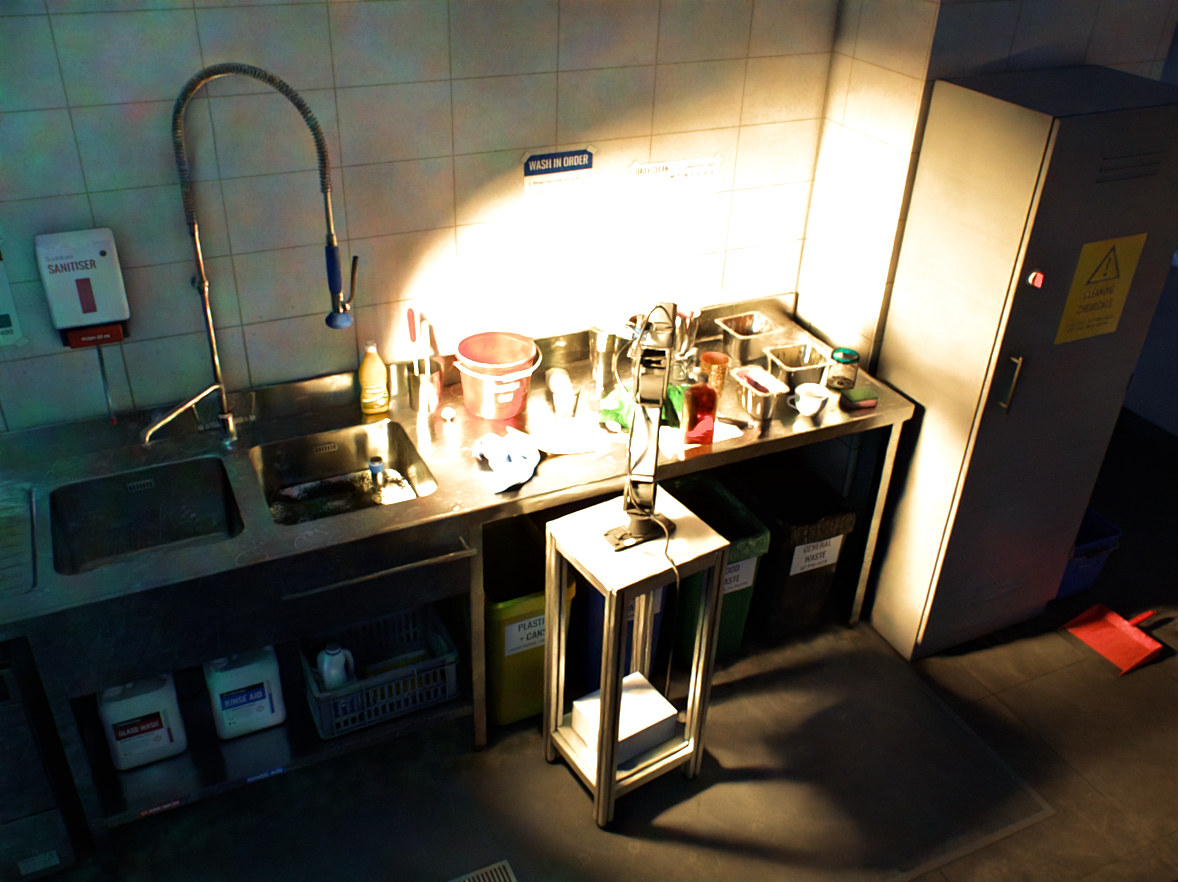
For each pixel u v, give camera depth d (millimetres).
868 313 3248
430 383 2935
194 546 2823
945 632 3405
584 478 2720
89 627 2306
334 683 2790
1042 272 2744
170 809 2857
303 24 2478
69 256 2411
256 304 2763
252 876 2689
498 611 2868
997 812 2932
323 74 2552
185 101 2385
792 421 3005
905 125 2942
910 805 2944
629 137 2996
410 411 2988
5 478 2641
